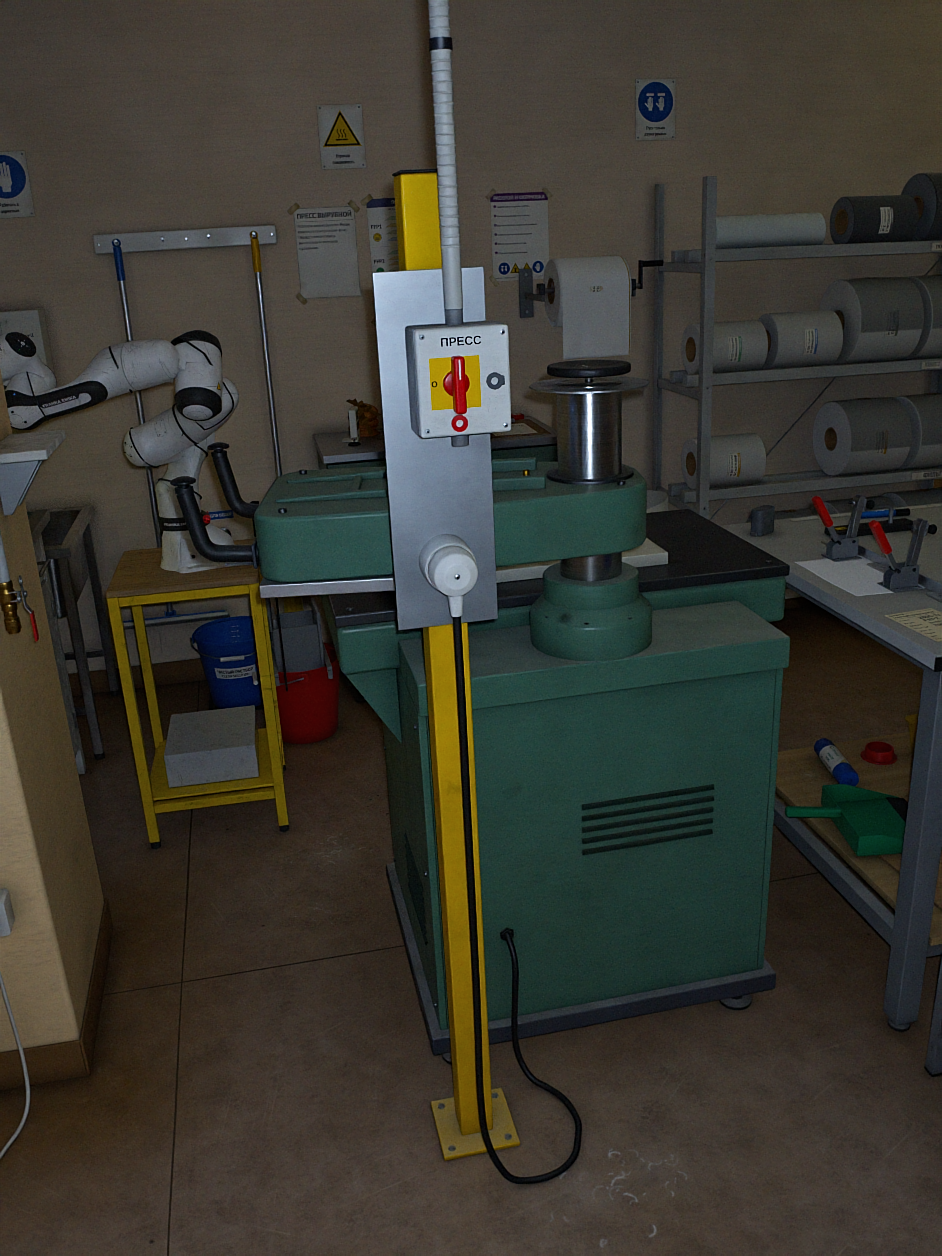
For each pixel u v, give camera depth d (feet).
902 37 12.463
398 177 4.463
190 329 11.896
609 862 6.539
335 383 12.436
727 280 13.016
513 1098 6.564
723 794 6.551
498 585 6.744
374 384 12.536
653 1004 6.916
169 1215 5.840
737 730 6.415
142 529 12.523
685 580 6.737
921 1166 5.900
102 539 12.462
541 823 6.339
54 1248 5.657
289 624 11.558
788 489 12.943
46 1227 5.787
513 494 5.622
